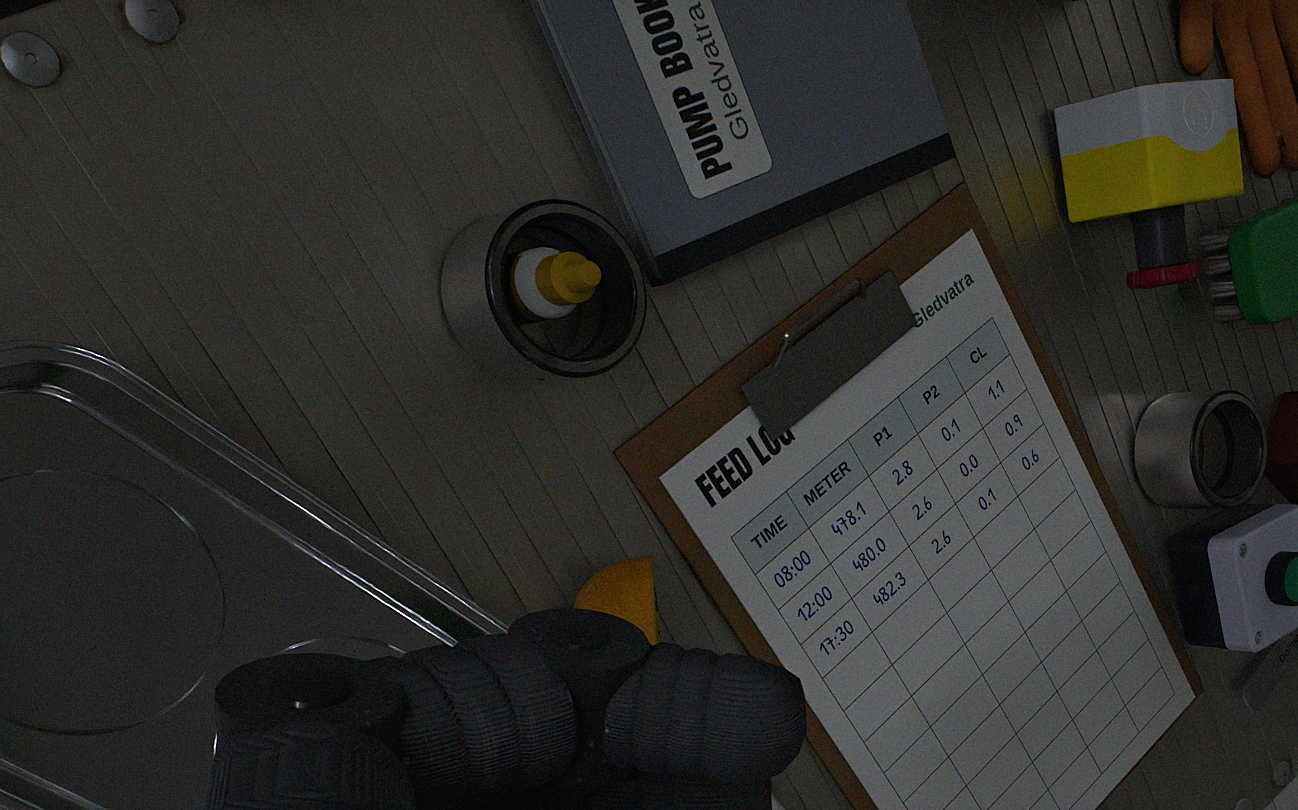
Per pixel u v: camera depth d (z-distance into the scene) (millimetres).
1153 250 762
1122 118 719
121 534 506
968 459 749
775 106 640
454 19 560
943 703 763
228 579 531
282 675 135
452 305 565
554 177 593
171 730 527
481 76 570
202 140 512
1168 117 716
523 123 582
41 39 477
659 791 165
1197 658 892
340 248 547
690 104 615
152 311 511
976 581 765
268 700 131
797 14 640
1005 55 730
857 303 690
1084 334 792
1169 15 797
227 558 530
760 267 660
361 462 563
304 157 533
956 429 741
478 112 570
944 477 741
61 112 484
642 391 633
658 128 607
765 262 662
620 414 628
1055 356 782
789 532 687
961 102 718
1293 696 959
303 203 536
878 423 710
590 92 586
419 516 580
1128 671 850
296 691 132
